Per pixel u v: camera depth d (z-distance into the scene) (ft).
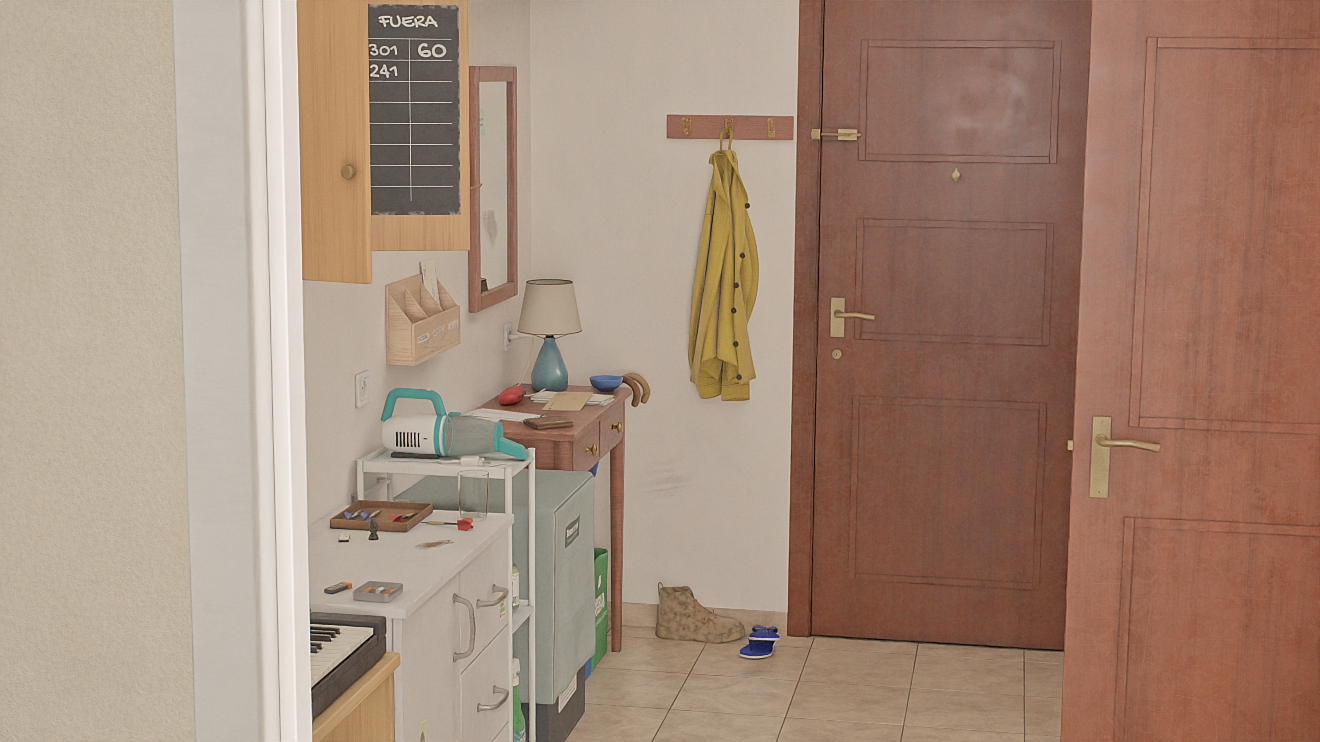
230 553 4.001
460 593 13.207
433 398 15.097
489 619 13.980
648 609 20.551
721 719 17.697
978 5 18.988
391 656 11.767
